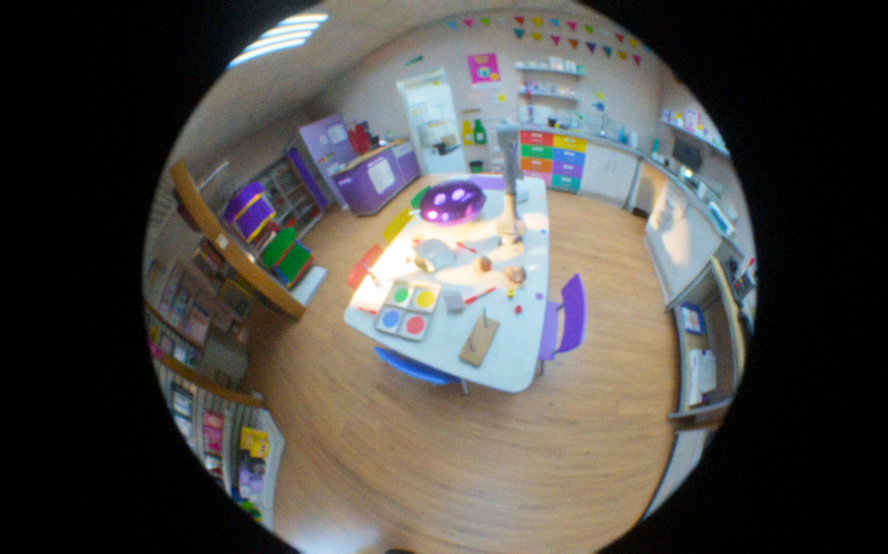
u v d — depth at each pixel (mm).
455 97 1669
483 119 1877
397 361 564
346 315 670
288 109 1354
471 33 631
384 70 1313
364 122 2293
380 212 2515
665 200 665
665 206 688
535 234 721
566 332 551
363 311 664
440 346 522
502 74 1153
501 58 925
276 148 1838
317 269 1911
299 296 1688
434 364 491
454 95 1642
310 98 1547
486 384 427
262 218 1121
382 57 1067
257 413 720
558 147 1435
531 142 1545
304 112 1922
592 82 669
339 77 1311
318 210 3340
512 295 550
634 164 992
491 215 862
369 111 2077
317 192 2960
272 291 1188
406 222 1147
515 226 600
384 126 2348
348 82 1465
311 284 1755
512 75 1120
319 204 3250
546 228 731
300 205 3038
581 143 1237
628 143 1052
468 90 1520
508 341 486
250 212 959
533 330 486
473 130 2038
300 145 2362
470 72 1245
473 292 613
